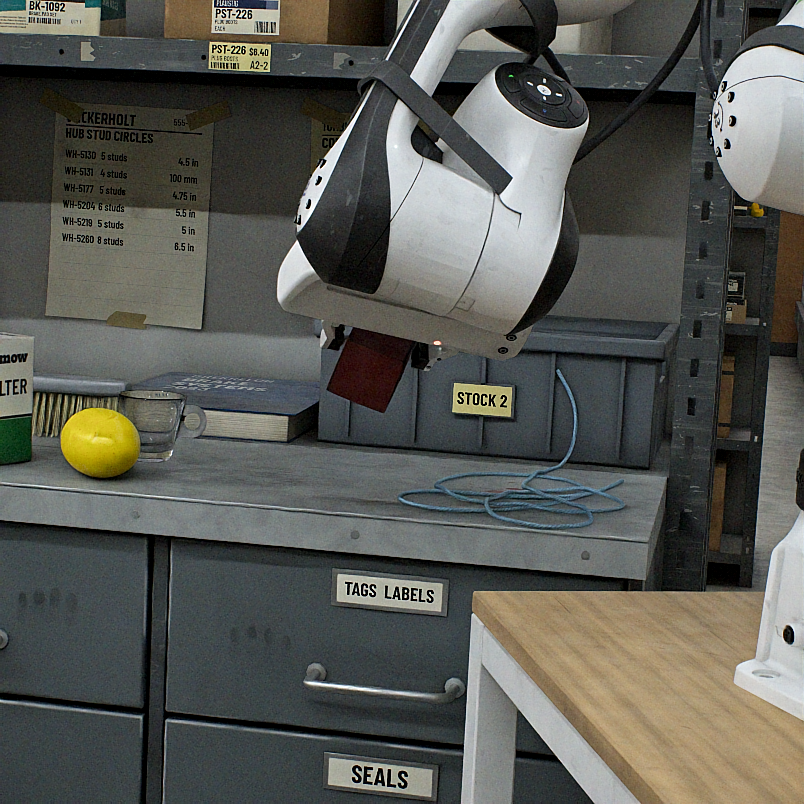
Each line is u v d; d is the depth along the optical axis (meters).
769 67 0.961
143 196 2.086
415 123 1.131
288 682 1.483
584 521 1.455
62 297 2.120
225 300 2.083
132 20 2.064
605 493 1.562
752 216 5.215
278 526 1.455
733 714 0.977
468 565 1.441
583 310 1.999
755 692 1.017
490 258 1.118
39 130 2.104
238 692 1.493
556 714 1.027
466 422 1.766
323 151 2.036
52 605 1.518
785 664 1.032
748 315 5.466
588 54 1.668
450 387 1.765
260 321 2.077
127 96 2.077
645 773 0.872
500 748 1.225
